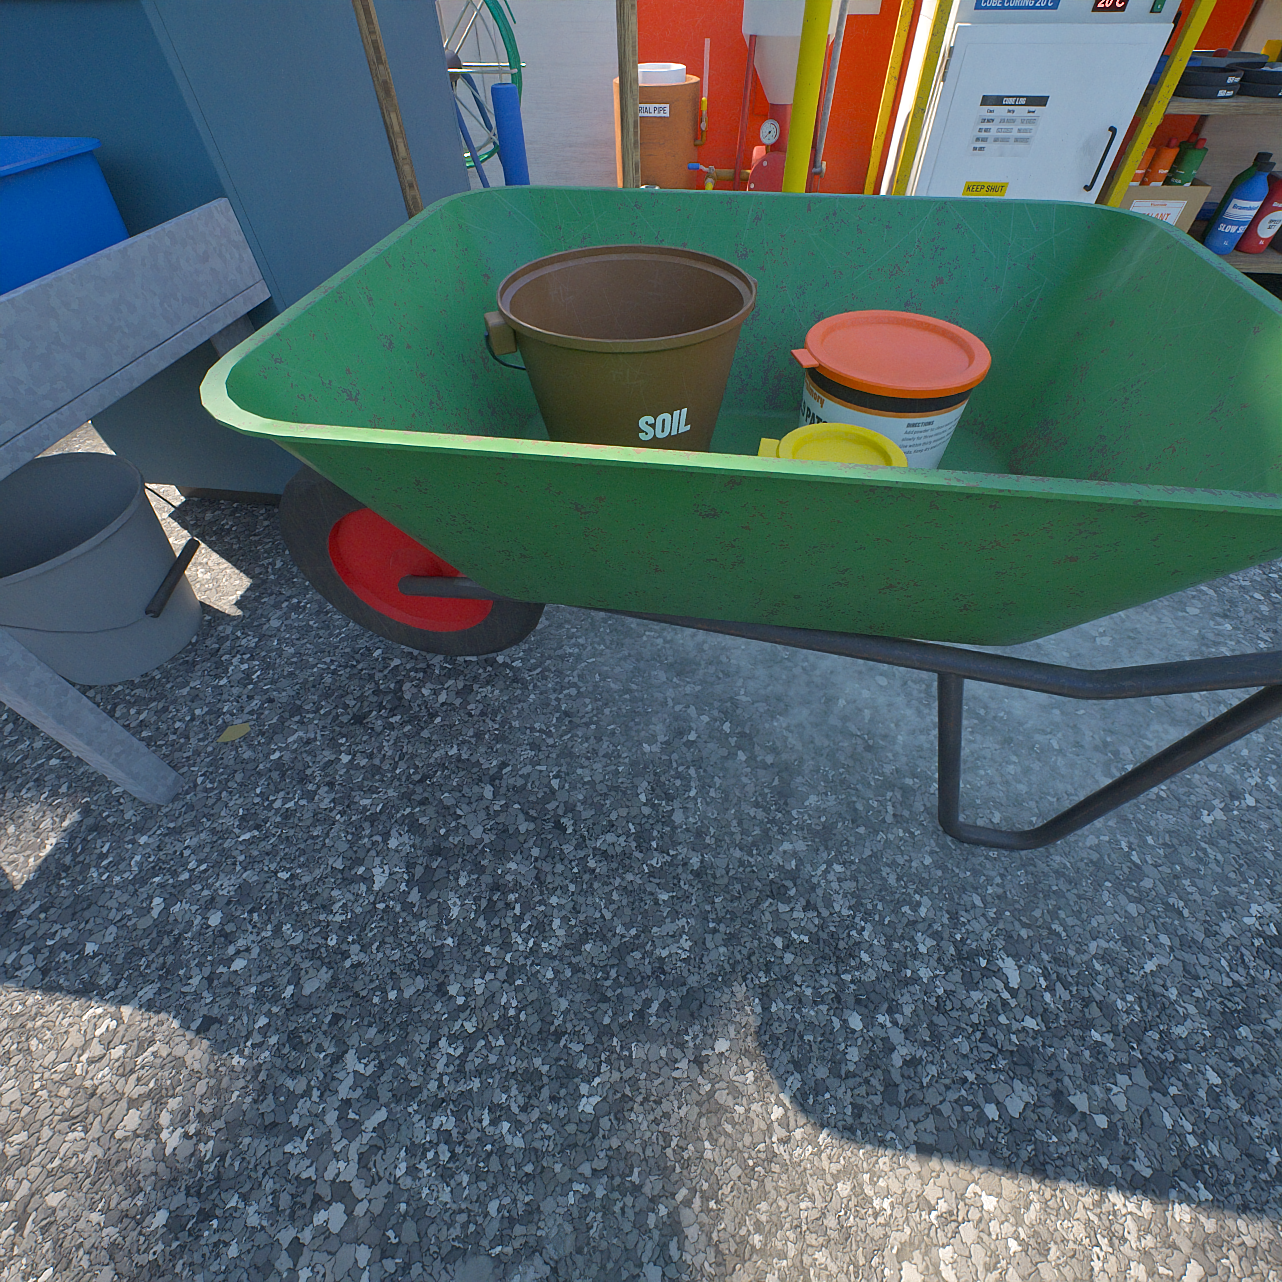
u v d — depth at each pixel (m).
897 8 2.083
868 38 2.142
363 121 1.087
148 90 0.748
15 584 0.781
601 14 2.196
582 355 0.542
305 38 0.933
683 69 1.977
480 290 0.764
